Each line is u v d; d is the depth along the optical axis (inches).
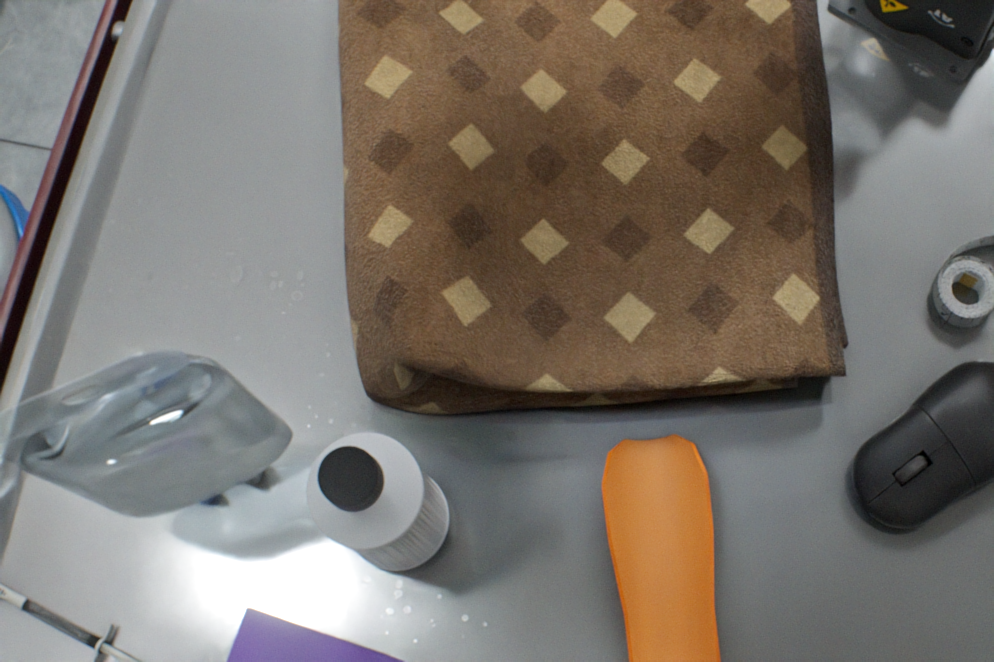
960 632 30.59
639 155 32.09
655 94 32.47
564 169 31.90
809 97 32.69
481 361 29.57
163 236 32.16
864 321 32.25
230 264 32.05
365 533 26.27
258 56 33.36
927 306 32.39
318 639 29.36
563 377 30.03
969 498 31.33
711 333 30.66
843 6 34.00
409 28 31.84
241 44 33.42
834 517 31.12
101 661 29.74
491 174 31.14
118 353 31.44
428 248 30.18
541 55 32.57
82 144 32.26
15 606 29.75
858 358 32.03
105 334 31.54
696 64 32.65
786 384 31.50
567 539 30.80
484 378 29.56
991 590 30.84
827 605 30.64
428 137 30.90
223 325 31.69
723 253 31.44
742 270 31.22
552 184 31.78
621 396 31.27
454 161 30.87
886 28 33.90
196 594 30.19
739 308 30.84
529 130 31.88
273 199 32.48
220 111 32.98
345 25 32.10
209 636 29.98
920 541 31.06
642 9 32.96
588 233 31.59
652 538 30.77
